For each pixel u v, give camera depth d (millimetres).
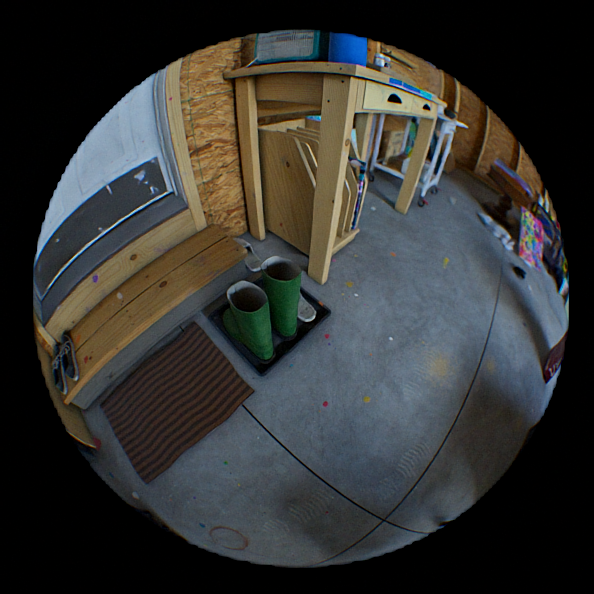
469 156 2340
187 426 679
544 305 1074
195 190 856
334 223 802
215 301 1003
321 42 316
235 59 508
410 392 788
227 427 699
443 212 1584
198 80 504
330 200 722
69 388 510
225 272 956
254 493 566
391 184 1777
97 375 643
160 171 774
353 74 343
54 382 473
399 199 1440
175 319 875
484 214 1706
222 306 954
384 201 1575
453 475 562
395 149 1601
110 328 693
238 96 644
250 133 755
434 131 1962
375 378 824
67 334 645
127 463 539
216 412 720
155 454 593
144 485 500
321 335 926
